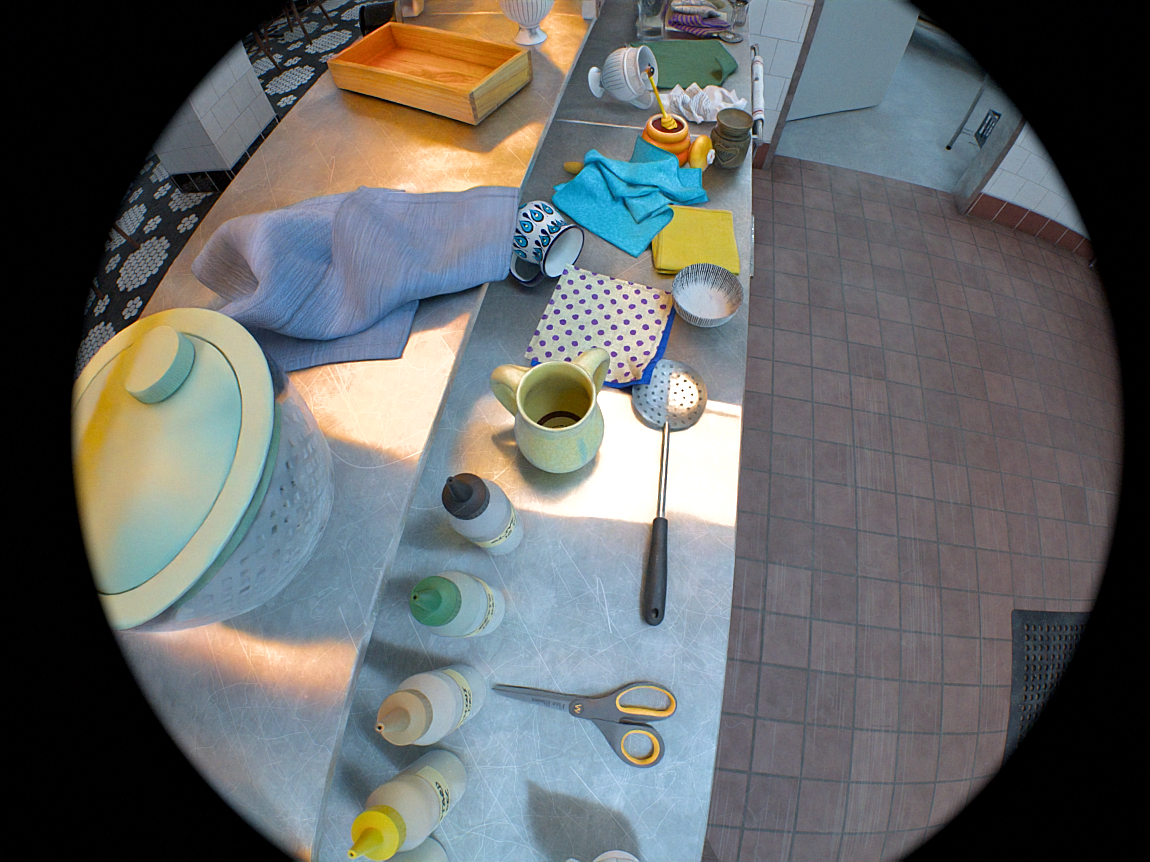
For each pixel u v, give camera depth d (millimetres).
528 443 510
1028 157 1712
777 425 1621
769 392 1675
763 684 1285
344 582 379
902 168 2239
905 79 2671
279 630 361
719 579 537
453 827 429
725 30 1062
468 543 552
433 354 472
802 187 2139
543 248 650
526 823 433
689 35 1057
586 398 566
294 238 456
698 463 596
